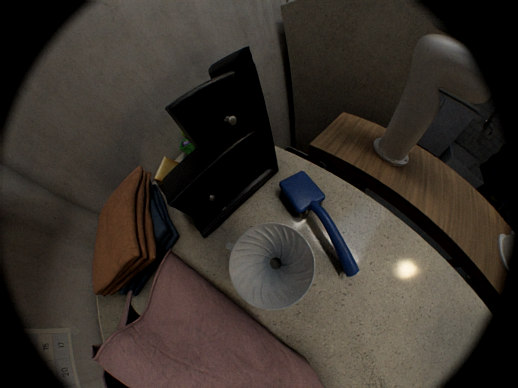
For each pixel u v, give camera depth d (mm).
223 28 227
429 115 92
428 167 182
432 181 165
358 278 142
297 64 422
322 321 130
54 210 139
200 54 268
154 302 114
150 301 114
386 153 236
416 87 82
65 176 171
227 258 220
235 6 169
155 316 103
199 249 245
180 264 152
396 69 161
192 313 110
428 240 564
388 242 146
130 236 168
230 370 68
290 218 222
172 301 115
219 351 84
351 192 207
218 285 200
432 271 88
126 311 116
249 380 61
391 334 78
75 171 197
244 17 218
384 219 164
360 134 307
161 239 239
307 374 70
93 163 241
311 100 557
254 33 290
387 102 277
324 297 147
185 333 95
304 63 396
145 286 236
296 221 217
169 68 246
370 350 80
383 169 236
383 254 142
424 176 181
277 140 885
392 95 241
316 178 243
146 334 79
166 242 251
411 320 73
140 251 166
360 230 173
